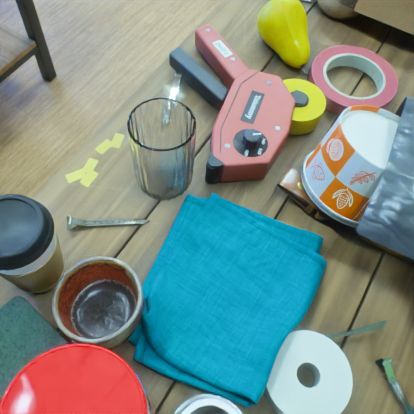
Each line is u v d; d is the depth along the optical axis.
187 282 0.447
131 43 1.892
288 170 0.500
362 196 0.442
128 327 0.376
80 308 0.424
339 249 0.486
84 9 1.974
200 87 0.560
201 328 0.426
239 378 0.386
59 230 0.475
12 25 1.897
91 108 1.709
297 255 0.467
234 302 0.440
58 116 1.680
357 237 0.494
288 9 0.574
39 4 1.971
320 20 0.666
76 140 1.633
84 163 0.517
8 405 0.257
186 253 0.462
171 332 0.418
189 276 0.450
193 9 2.022
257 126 0.514
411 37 0.661
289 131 0.548
